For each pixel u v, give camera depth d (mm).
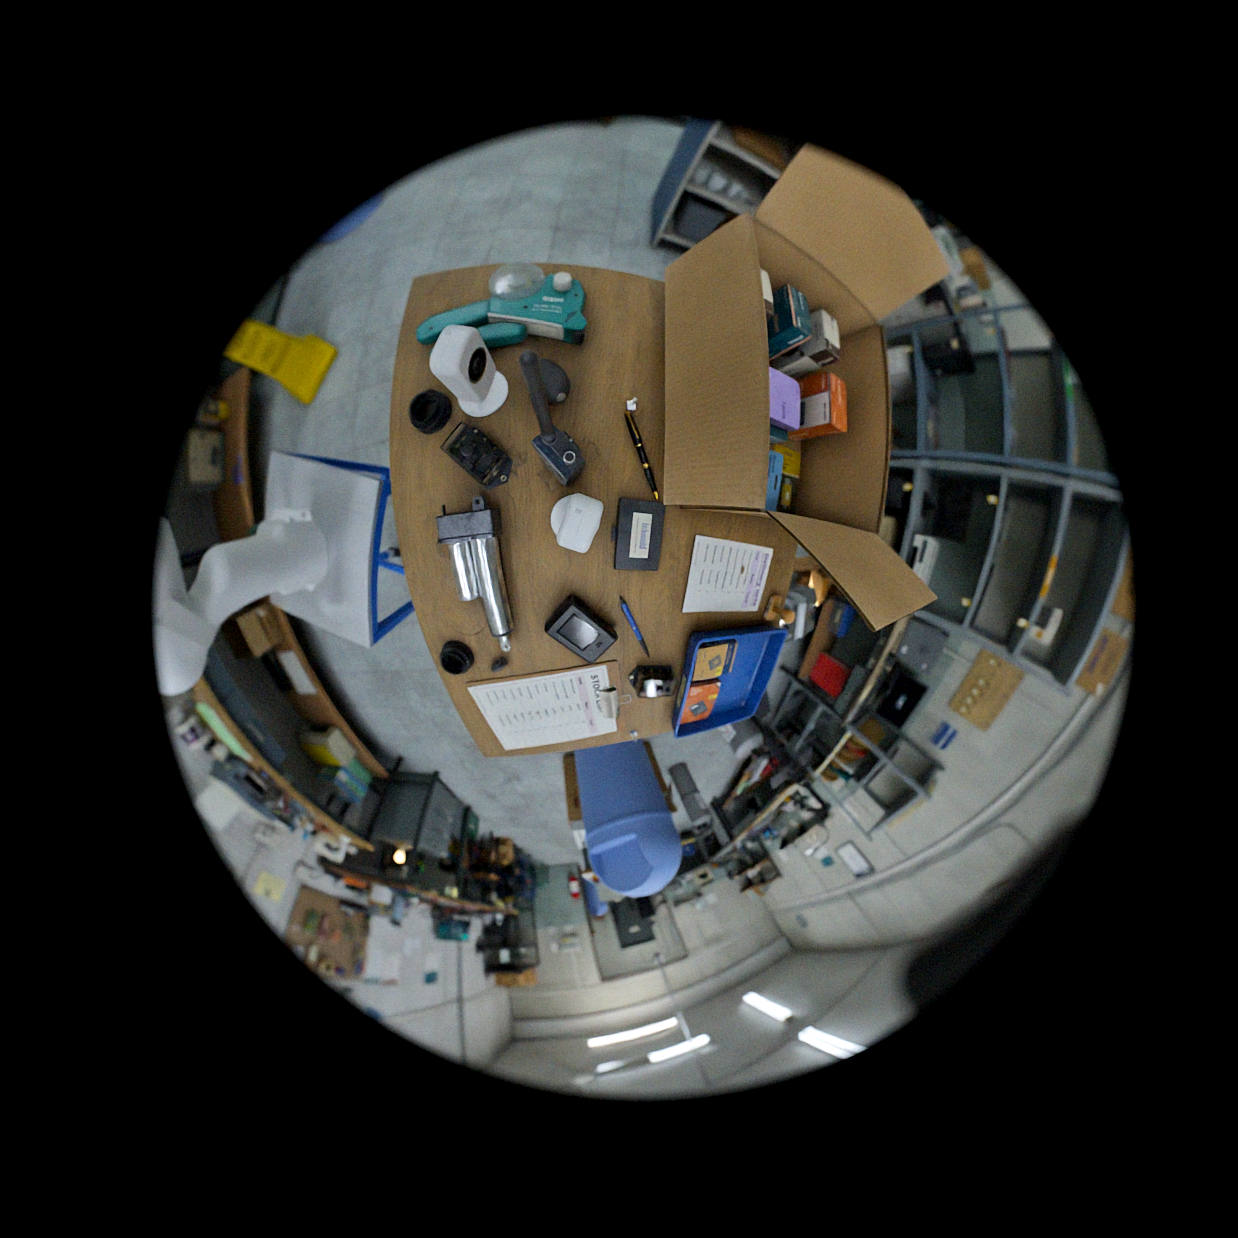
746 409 174
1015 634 398
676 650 489
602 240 384
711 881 2534
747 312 123
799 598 905
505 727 435
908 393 713
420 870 721
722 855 2567
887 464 234
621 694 488
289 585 173
